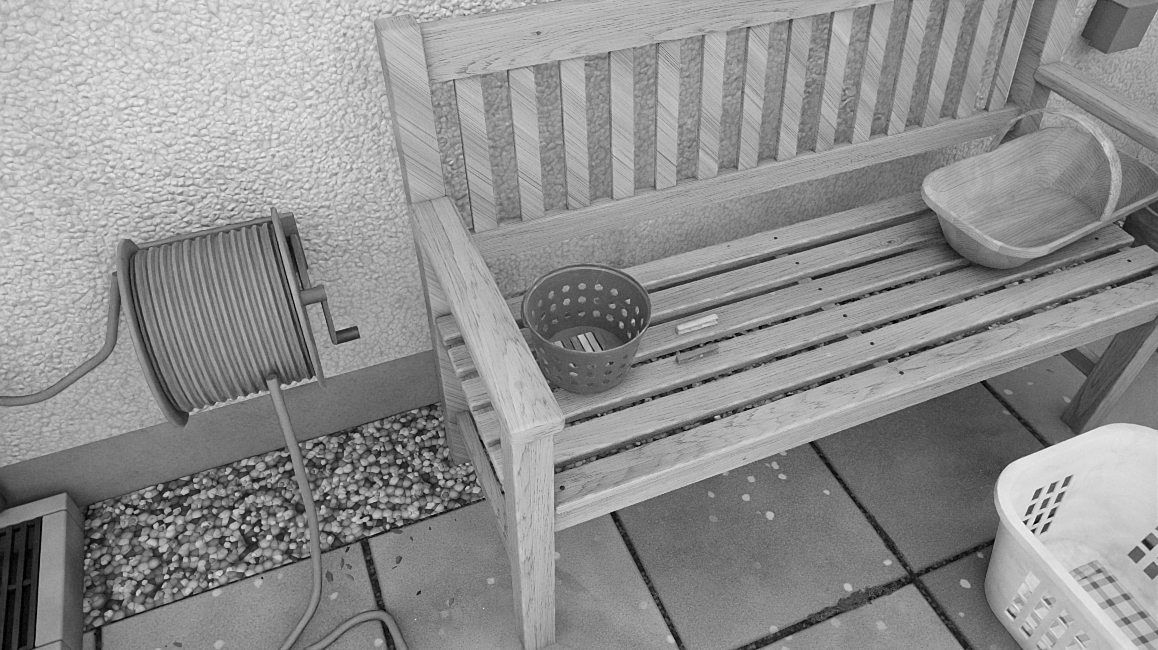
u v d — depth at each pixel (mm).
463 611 1433
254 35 1129
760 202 1758
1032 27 1581
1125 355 1578
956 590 1476
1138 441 1408
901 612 1444
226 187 1261
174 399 1148
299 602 1440
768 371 1287
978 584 1485
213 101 1167
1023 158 1594
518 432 928
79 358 1359
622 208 1407
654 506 1593
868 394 1252
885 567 1507
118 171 1180
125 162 1175
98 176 1174
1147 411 1788
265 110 1205
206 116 1177
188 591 1453
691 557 1515
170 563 1496
